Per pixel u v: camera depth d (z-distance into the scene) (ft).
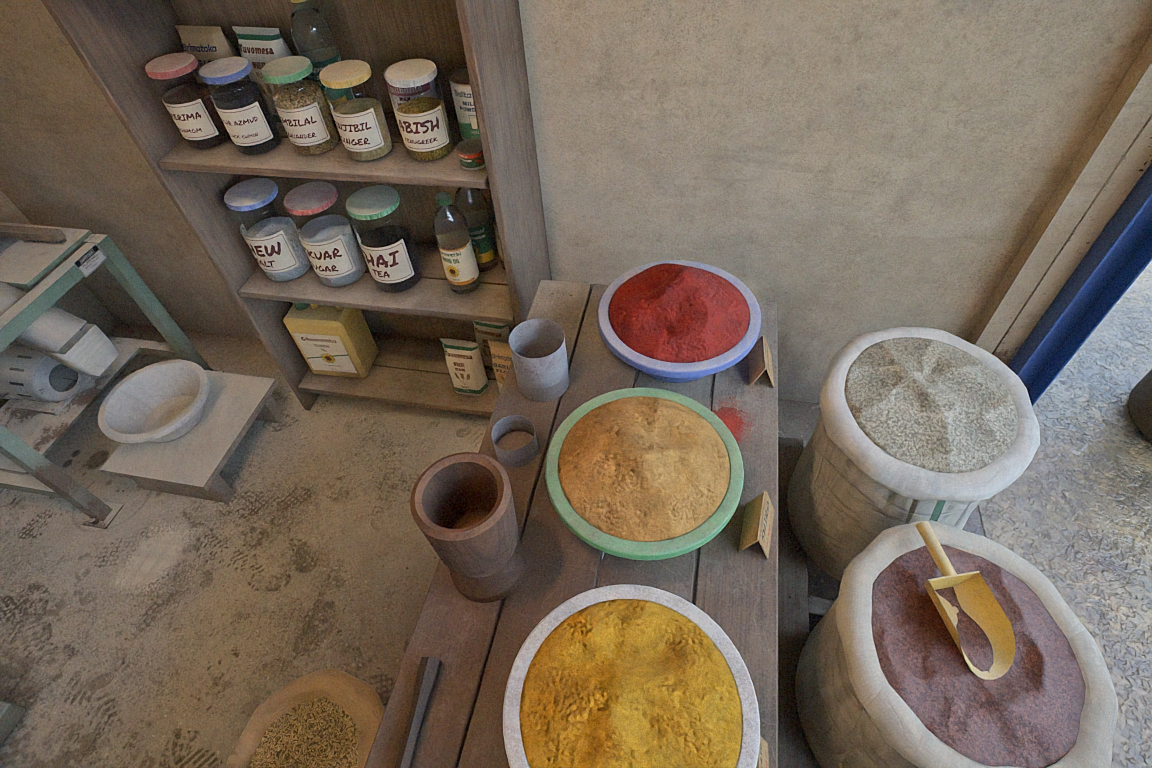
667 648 2.514
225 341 7.560
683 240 5.218
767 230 4.981
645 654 2.500
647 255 5.412
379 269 5.108
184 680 4.983
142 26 4.326
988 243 4.678
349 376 6.449
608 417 3.151
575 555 3.174
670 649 2.504
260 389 6.336
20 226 5.580
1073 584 5.033
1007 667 3.007
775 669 2.759
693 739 2.246
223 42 4.437
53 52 5.094
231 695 4.885
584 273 5.711
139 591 5.507
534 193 4.916
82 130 5.647
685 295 3.540
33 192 6.404
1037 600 3.215
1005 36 3.676
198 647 5.149
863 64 3.934
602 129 4.619
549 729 2.311
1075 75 3.756
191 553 5.719
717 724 2.289
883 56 3.878
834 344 5.743
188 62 4.239
